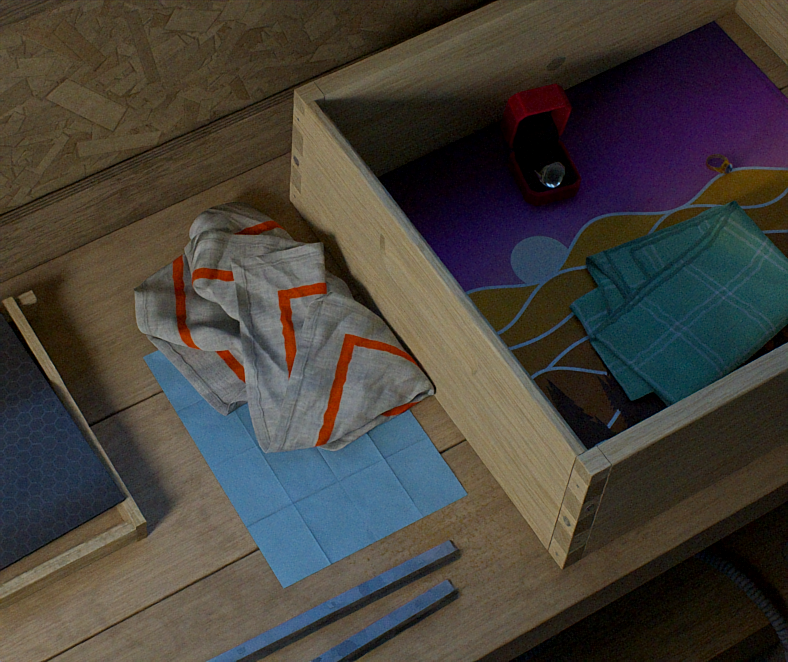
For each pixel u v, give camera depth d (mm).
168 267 1602
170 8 1483
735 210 1618
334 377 1519
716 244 1622
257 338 1543
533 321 1591
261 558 1459
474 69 1630
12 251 1579
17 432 1476
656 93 1740
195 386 1544
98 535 1441
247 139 1643
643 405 1546
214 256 1573
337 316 1549
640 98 1736
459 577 1454
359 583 1449
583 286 1613
